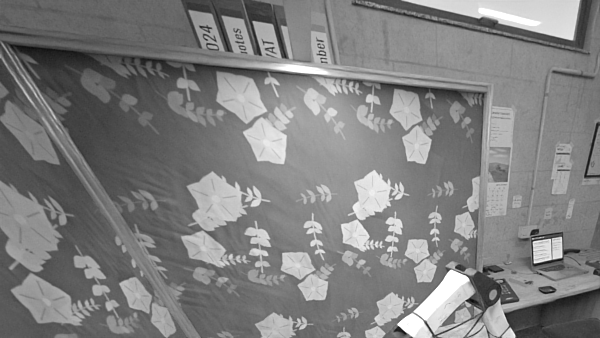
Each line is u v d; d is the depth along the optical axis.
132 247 0.638
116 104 0.536
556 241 1.938
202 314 0.778
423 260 0.977
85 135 0.539
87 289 0.510
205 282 0.743
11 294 0.392
